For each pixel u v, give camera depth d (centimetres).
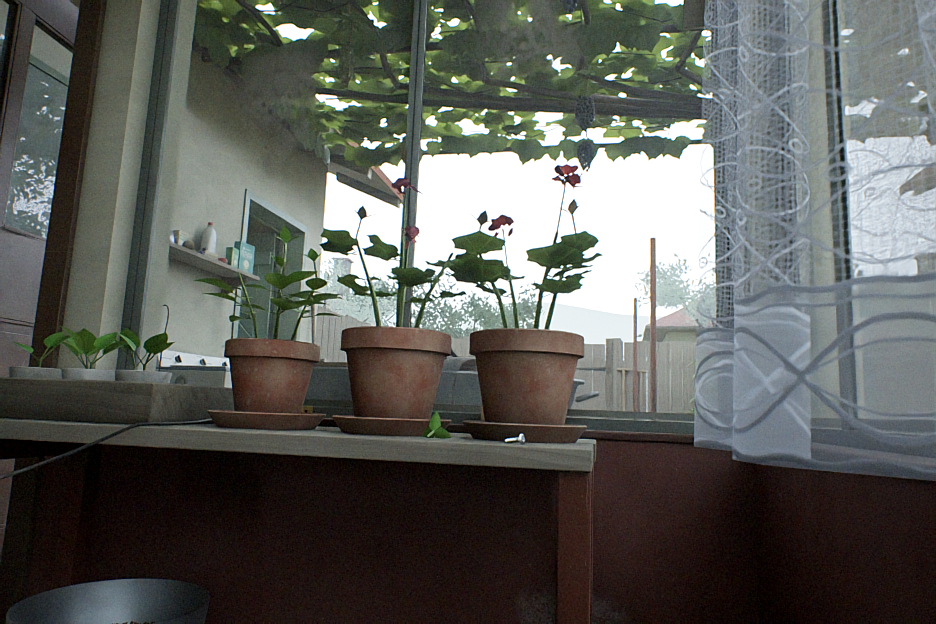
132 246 124.1
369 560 100.8
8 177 203.3
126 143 122.8
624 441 96.2
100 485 111.9
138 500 110.1
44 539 112.4
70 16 228.0
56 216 121.1
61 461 114.1
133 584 102.3
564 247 77.1
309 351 89.3
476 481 99.5
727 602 90.2
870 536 52.7
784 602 76.9
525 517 97.3
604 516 95.1
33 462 113.8
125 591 101.8
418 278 83.0
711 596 90.7
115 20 127.1
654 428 100.4
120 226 121.4
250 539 105.1
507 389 79.2
